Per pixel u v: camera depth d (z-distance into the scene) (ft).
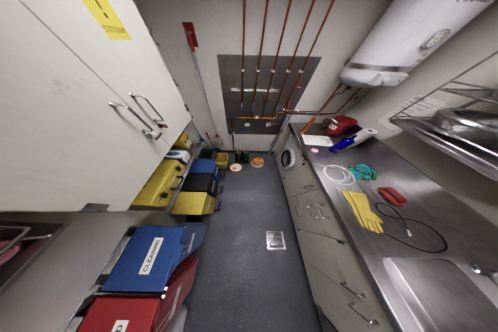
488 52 1.717
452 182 1.967
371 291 1.631
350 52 2.586
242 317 2.849
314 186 2.973
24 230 0.650
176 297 1.944
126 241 1.869
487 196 1.685
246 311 2.913
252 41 2.452
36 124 0.597
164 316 1.683
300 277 3.353
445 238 1.892
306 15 2.115
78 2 0.729
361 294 1.728
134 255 1.745
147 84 1.273
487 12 1.736
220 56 2.692
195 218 4.419
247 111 4.146
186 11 2.100
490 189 1.667
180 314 2.274
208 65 2.871
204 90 3.314
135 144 1.158
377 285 1.509
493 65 1.679
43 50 0.609
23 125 0.562
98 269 1.593
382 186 2.570
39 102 0.604
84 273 1.448
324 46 2.502
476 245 1.729
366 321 1.678
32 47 0.578
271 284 3.246
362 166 2.935
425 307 1.907
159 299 1.458
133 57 1.102
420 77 2.371
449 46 2.048
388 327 1.436
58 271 1.236
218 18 2.169
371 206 2.247
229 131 5.197
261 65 2.840
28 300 1.064
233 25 2.247
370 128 3.260
